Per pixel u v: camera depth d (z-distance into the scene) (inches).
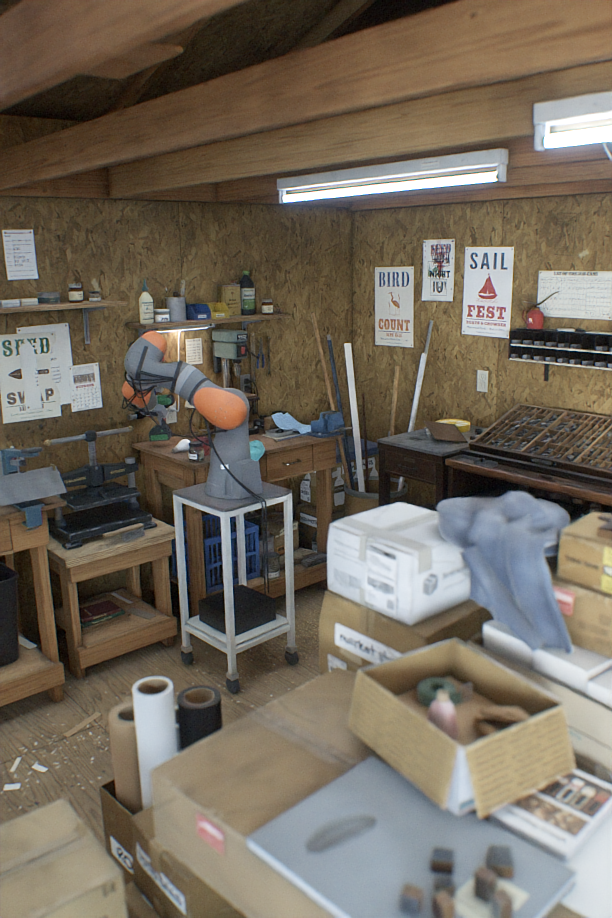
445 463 143.75
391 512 80.20
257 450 148.06
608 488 123.46
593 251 140.03
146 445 154.68
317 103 64.63
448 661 63.66
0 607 121.85
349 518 78.50
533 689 56.01
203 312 157.75
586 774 58.08
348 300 188.38
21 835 58.62
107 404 151.47
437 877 44.29
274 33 129.94
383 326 182.79
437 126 84.68
